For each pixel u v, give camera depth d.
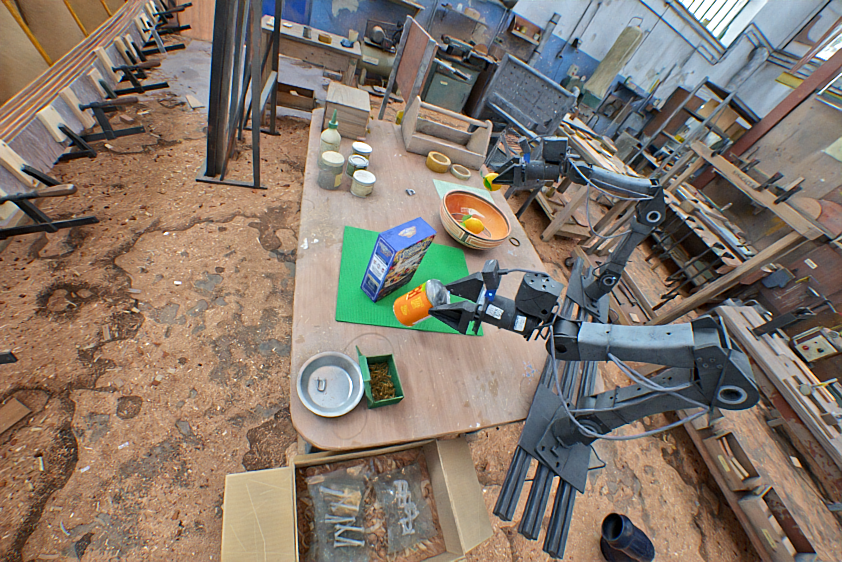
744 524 1.353
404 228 0.676
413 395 0.649
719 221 3.115
